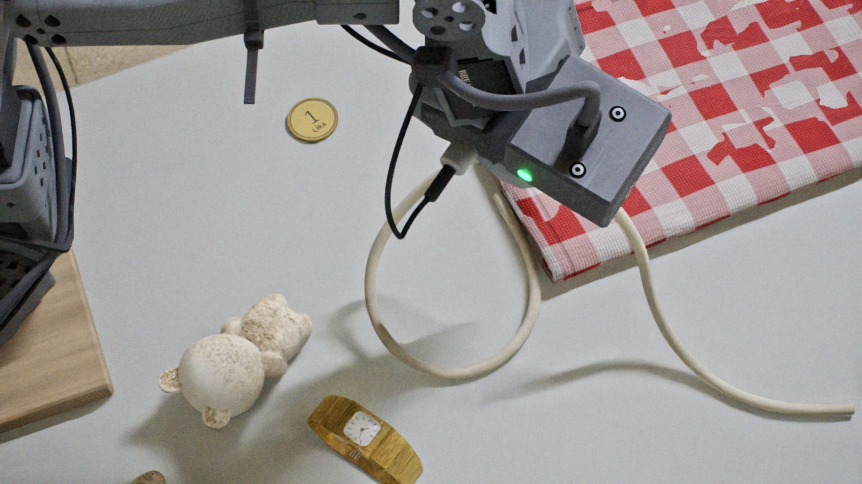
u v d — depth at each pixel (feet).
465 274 2.190
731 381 2.105
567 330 2.145
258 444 2.059
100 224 2.232
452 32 1.482
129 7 1.443
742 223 2.231
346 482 2.032
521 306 2.164
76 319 2.107
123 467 2.042
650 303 2.053
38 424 2.073
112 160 2.288
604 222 1.539
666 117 1.521
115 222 2.234
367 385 2.103
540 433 2.067
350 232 2.224
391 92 2.349
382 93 2.348
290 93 2.348
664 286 2.179
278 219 2.236
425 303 2.166
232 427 2.072
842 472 2.036
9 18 1.458
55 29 1.466
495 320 2.153
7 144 1.821
